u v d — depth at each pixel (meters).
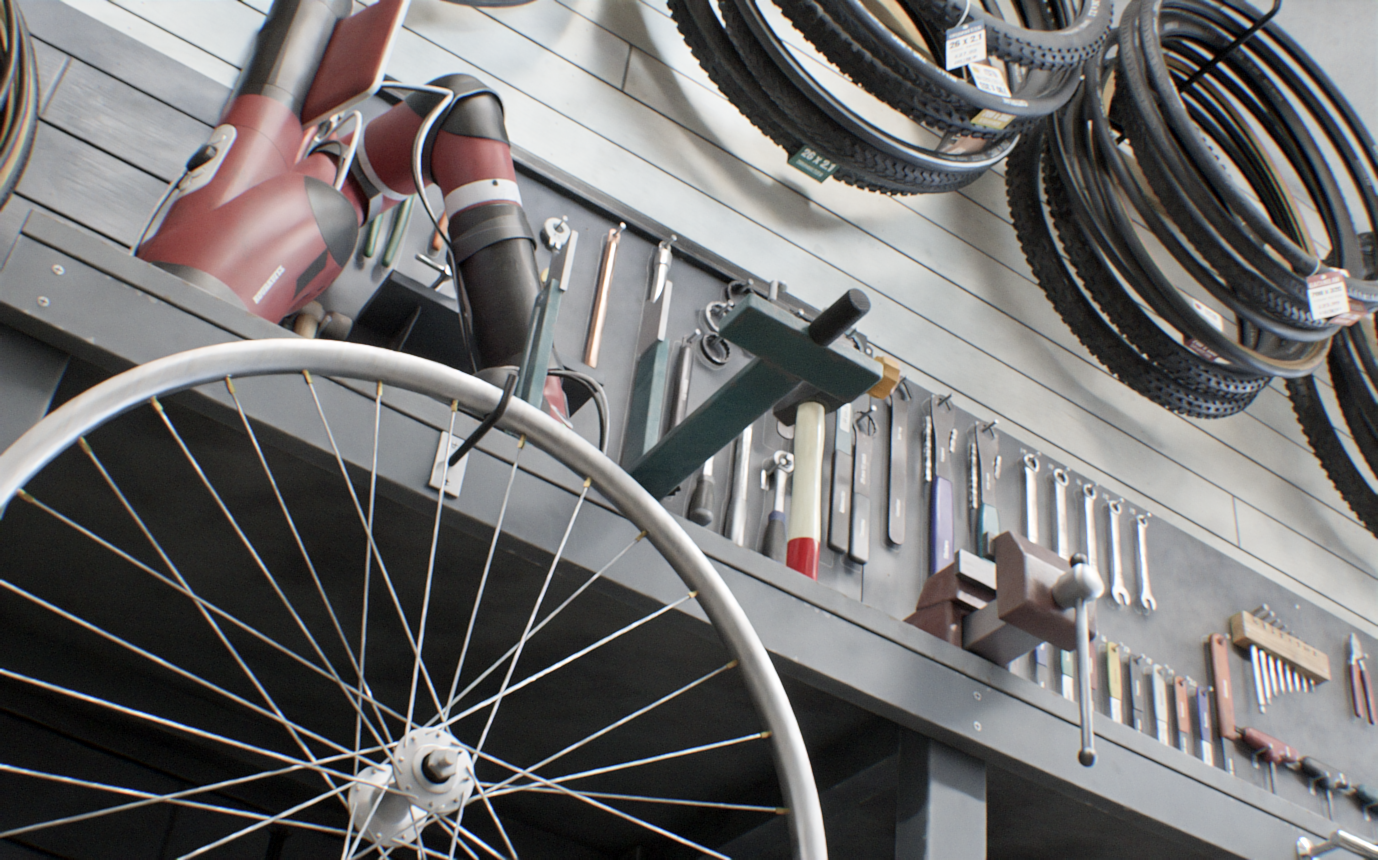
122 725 1.594
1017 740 1.433
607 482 1.218
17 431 1.073
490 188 1.873
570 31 2.560
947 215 2.901
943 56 2.976
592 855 1.795
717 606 1.216
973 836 1.380
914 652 1.417
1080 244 2.777
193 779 1.624
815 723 1.531
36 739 1.553
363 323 2.007
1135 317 2.756
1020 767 1.432
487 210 1.861
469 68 2.386
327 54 1.645
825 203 2.710
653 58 2.646
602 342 2.231
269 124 1.542
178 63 2.078
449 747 0.996
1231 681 2.660
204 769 1.636
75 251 1.137
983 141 2.674
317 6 1.661
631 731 1.580
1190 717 2.550
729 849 1.657
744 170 2.633
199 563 1.430
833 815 1.573
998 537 1.500
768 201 2.627
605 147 2.468
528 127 2.393
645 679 1.500
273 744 1.649
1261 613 2.808
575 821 1.751
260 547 1.399
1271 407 3.226
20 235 1.120
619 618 1.424
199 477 1.328
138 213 1.929
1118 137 3.276
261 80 1.577
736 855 1.667
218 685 1.602
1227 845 1.525
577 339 2.207
